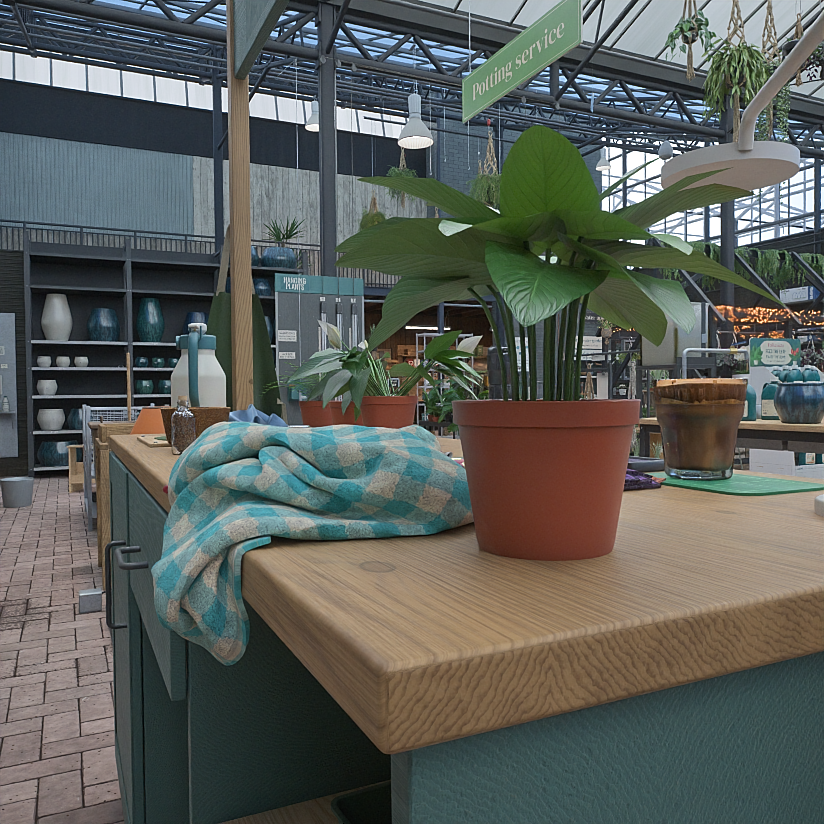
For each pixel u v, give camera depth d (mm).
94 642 3056
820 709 407
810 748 404
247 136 2058
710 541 492
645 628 326
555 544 438
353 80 15007
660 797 357
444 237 436
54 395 9135
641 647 324
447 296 506
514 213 446
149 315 9710
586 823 338
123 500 1424
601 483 439
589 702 313
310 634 350
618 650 319
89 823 1760
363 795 814
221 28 10960
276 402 2213
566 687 307
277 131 15646
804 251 15739
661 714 357
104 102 14191
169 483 667
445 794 306
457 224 401
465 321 20313
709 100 6557
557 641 306
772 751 391
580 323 467
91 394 9826
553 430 426
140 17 6903
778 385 3508
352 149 16377
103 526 3857
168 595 490
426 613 338
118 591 1686
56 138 13825
